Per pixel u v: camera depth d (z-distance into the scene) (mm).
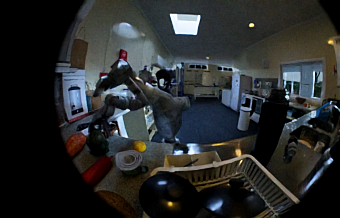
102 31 558
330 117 354
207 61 7404
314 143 294
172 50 4616
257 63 3027
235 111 3581
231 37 2874
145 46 1998
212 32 2661
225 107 4242
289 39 1470
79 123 243
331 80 525
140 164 185
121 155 185
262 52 2679
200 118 2869
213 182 199
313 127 366
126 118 1240
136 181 150
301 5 503
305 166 129
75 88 252
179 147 393
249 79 3367
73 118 204
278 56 1995
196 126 2311
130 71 191
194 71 7950
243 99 3001
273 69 2261
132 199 79
